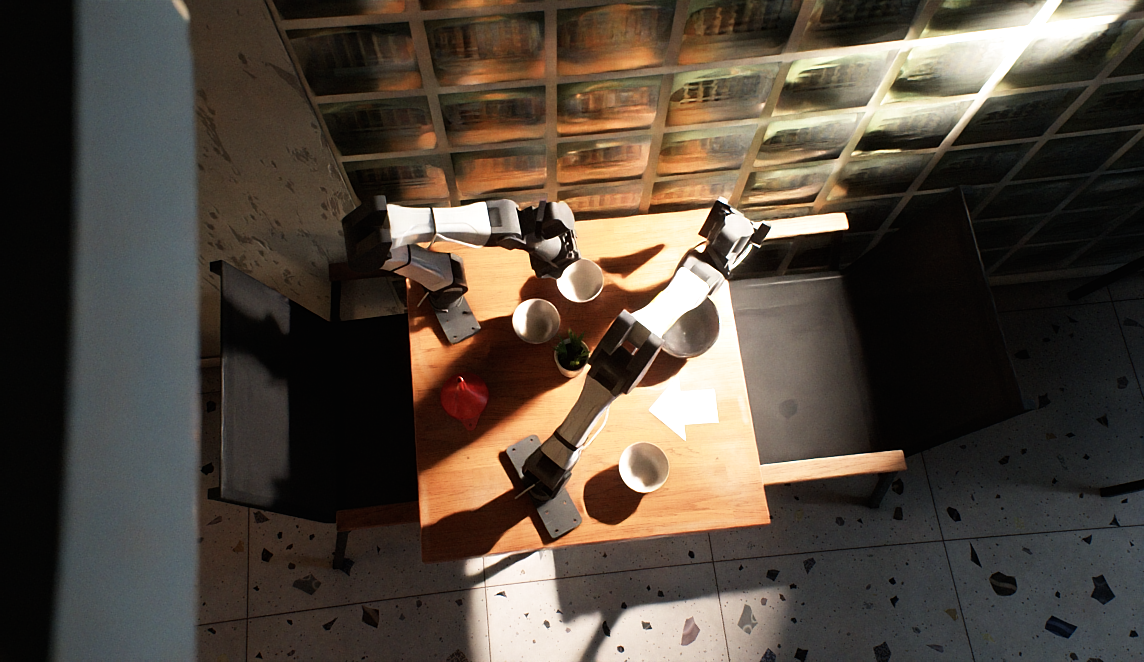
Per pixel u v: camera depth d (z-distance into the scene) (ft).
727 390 6.950
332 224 7.053
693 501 6.703
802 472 7.081
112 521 0.901
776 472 7.078
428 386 6.936
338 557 8.314
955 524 9.118
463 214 6.009
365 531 9.033
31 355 0.860
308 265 7.655
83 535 0.844
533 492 6.488
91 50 0.983
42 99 0.937
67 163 0.917
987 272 9.520
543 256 6.456
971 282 7.005
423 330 7.066
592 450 6.804
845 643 8.784
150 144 1.104
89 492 0.862
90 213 0.928
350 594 8.863
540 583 8.904
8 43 0.954
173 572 1.031
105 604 0.874
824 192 7.481
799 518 9.112
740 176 7.075
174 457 1.063
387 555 8.969
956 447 9.338
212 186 6.396
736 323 8.160
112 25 1.045
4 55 0.950
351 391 8.018
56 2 0.969
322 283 8.004
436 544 6.597
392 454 7.833
